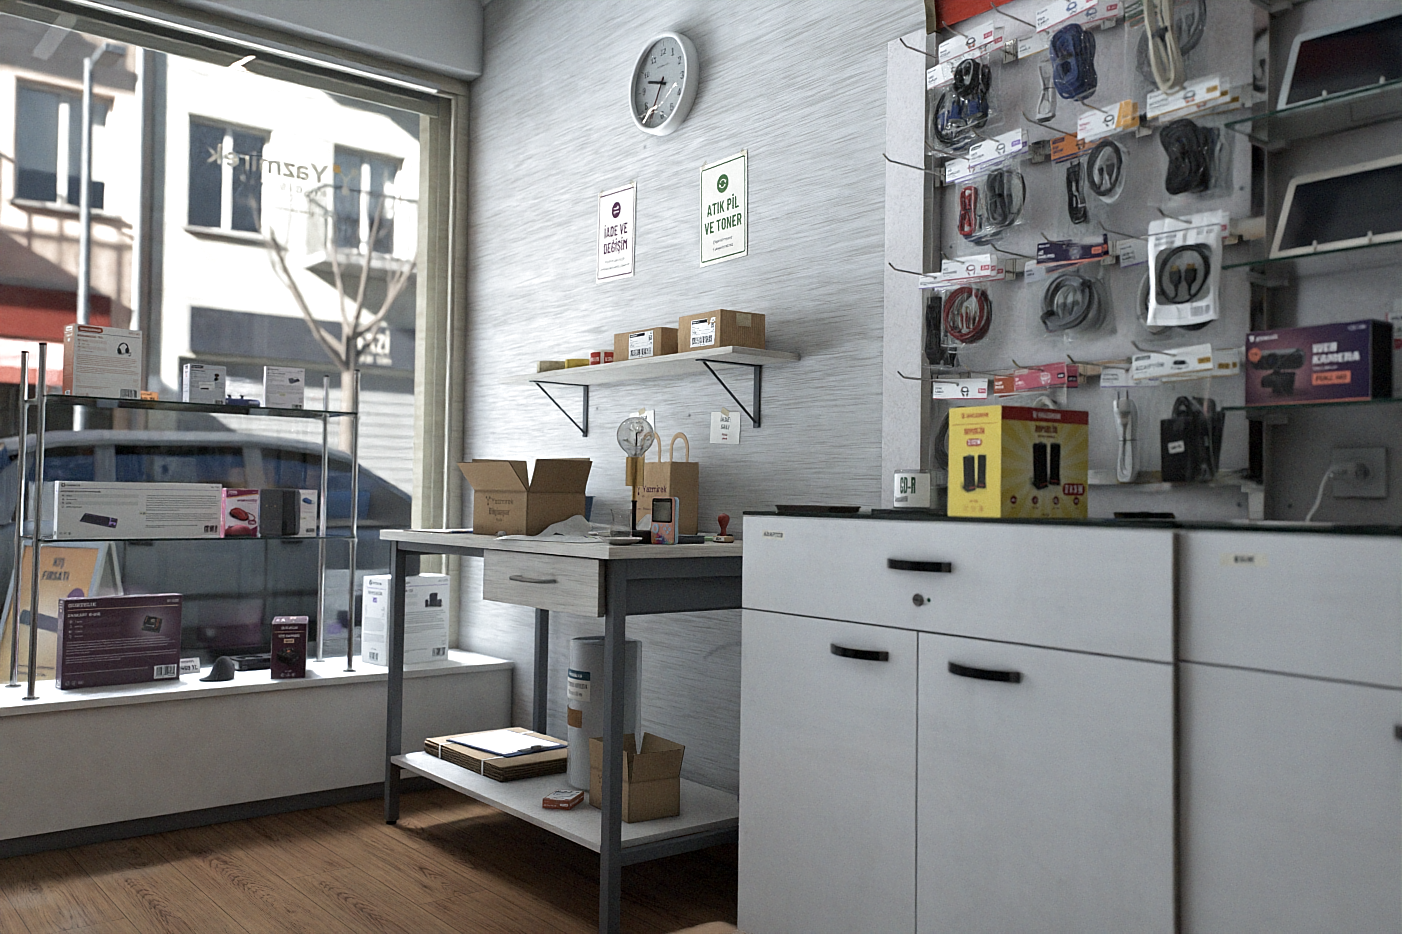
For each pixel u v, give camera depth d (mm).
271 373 3919
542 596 2947
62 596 4694
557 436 4064
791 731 2447
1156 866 1814
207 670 3941
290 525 3832
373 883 3106
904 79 2847
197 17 4013
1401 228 1876
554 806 3056
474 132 4602
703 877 3186
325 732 3822
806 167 3133
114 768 3440
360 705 3895
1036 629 1991
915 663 2193
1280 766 1686
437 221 4794
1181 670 1803
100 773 3418
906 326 2817
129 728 3465
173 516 3731
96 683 3600
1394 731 1572
